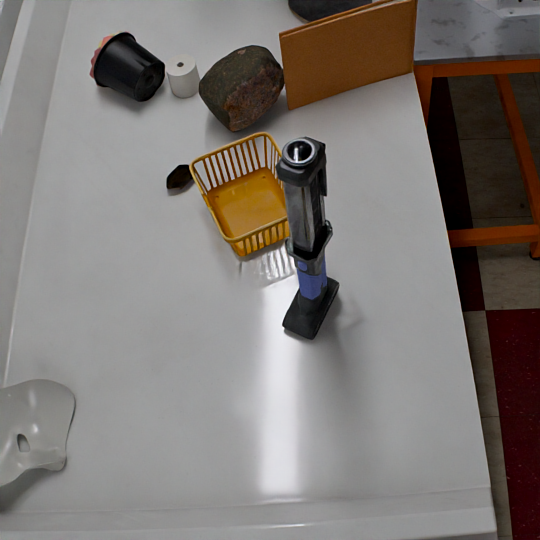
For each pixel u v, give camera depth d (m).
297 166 0.734
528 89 2.304
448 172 2.164
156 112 1.265
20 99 1.239
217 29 1.360
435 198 1.114
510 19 1.346
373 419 0.950
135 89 1.226
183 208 1.152
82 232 1.150
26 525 0.865
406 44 1.187
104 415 0.990
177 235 1.127
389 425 0.943
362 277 1.057
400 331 1.009
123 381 1.013
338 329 1.020
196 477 0.934
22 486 0.948
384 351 0.996
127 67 1.211
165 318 1.056
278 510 0.874
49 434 0.981
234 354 1.017
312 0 1.356
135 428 0.976
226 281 1.077
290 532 0.810
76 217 1.166
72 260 1.125
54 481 0.948
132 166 1.207
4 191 1.144
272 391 0.984
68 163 1.227
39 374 1.031
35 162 1.228
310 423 0.956
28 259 1.135
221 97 1.126
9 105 1.210
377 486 0.905
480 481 0.893
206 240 1.117
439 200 1.111
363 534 0.801
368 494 0.901
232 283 1.074
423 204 1.110
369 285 1.050
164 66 1.258
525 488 1.679
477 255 2.012
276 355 1.010
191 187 1.172
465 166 2.169
